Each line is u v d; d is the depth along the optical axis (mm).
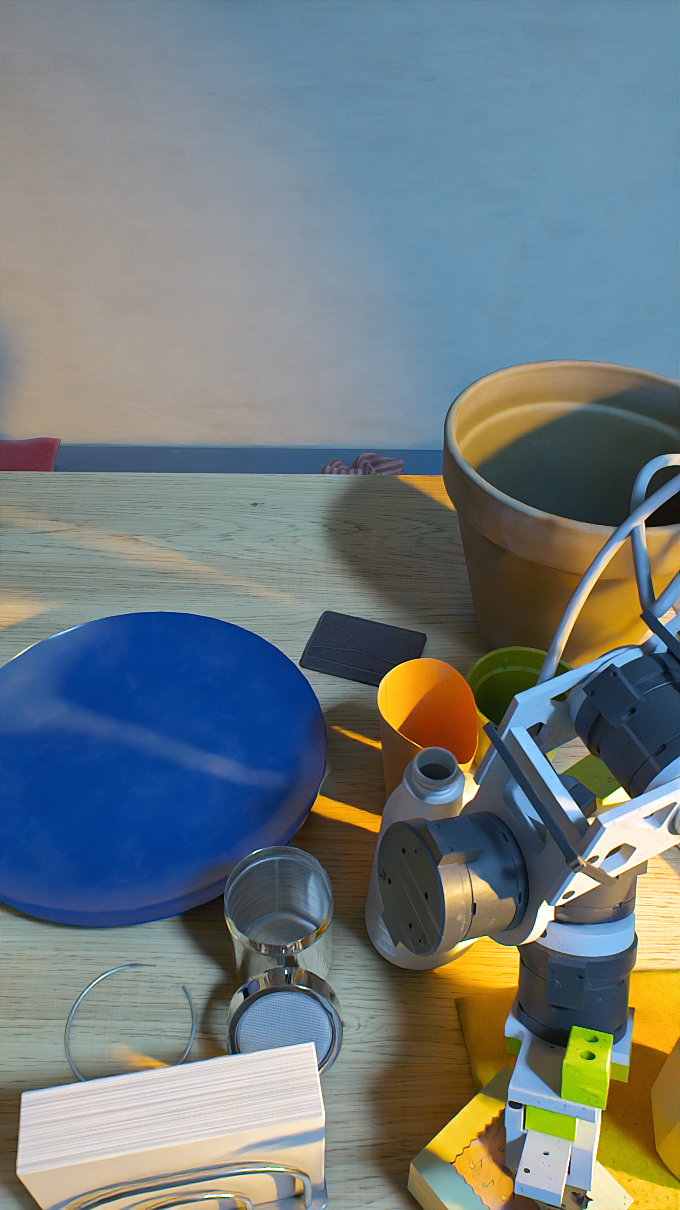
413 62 1273
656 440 828
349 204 1404
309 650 851
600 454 862
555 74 1283
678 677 421
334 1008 563
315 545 967
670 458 564
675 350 1569
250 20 1240
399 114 1318
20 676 804
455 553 960
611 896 456
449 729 721
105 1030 606
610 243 1444
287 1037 566
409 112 1316
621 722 412
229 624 848
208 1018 612
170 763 755
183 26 1245
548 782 417
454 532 986
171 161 1362
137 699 804
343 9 1231
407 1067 591
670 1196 539
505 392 823
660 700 410
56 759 756
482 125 1328
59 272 1478
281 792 723
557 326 1539
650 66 1276
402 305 1514
